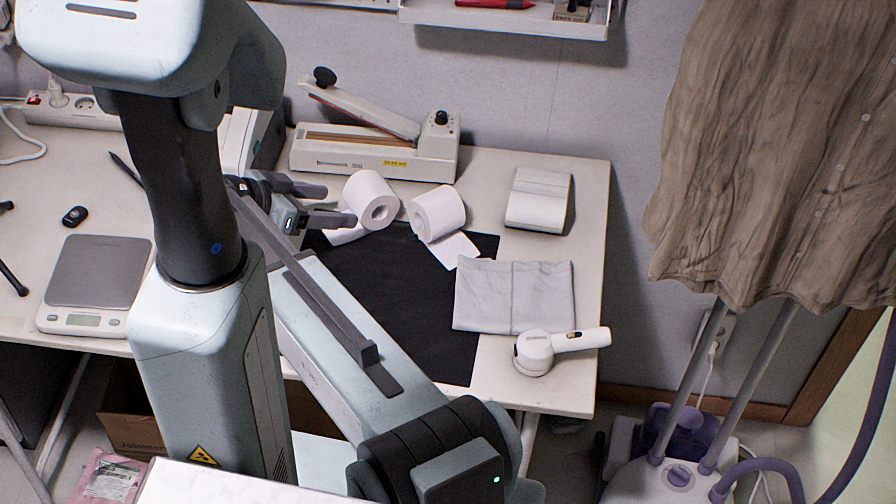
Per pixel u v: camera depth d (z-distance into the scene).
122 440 2.273
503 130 1.818
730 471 1.941
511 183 1.780
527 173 1.748
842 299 1.498
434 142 1.701
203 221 0.634
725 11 1.159
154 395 0.729
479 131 1.829
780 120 1.264
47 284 1.668
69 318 1.598
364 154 1.744
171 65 0.486
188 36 0.483
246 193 1.485
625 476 2.079
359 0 1.627
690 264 1.511
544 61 1.683
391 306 1.627
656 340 2.229
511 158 1.815
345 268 1.674
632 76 1.677
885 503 2.268
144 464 2.224
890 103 1.207
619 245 2.006
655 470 2.068
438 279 1.657
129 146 0.584
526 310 1.602
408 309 1.623
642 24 1.595
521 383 1.540
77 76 0.505
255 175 1.554
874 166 1.292
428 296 1.637
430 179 1.770
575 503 2.282
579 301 1.628
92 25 0.488
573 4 1.517
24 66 1.889
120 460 2.226
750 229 1.424
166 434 0.775
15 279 1.643
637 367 2.320
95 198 1.777
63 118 1.861
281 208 1.510
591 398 1.523
